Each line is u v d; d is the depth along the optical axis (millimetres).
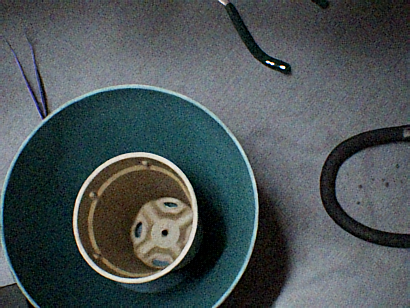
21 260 595
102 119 636
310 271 672
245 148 706
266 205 691
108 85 732
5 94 737
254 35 736
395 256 671
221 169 640
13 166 588
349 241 677
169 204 692
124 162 615
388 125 703
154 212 681
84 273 661
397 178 689
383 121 704
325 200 676
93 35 748
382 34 728
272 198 692
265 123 712
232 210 642
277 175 698
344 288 666
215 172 650
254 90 721
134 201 671
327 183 679
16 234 601
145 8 752
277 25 737
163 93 599
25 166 607
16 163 591
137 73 733
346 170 694
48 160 631
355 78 718
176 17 747
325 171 682
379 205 684
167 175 621
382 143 699
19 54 748
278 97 717
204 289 639
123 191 648
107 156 669
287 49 730
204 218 678
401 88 712
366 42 727
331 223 682
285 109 714
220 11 745
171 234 673
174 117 631
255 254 680
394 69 717
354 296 664
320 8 739
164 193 675
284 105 715
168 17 747
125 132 655
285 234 683
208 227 674
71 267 654
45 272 622
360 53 724
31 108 731
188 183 594
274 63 718
